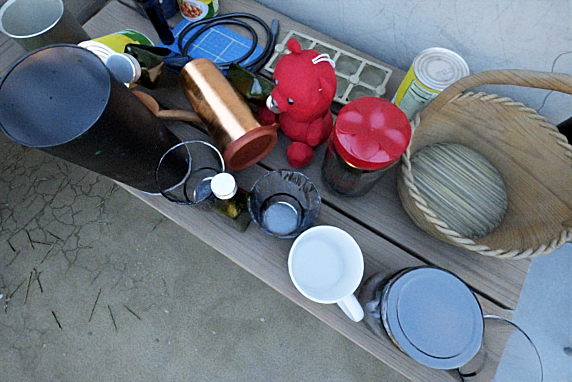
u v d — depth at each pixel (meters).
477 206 0.405
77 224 1.070
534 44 0.374
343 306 0.354
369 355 0.930
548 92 0.414
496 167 0.429
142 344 0.937
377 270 0.387
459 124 0.413
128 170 0.313
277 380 0.905
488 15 0.375
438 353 0.236
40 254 1.033
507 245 0.335
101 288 0.995
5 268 1.016
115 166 0.294
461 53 0.436
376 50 0.516
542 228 0.340
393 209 0.416
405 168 0.336
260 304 0.980
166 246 1.045
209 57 0.506
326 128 0.402
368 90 0.463
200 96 0.383
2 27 0.375
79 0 0.637
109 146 0.262
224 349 0.933
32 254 1.033
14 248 1.040
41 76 0.267
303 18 0.546
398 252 0.395
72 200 1.102
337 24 0.515
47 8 0.417
